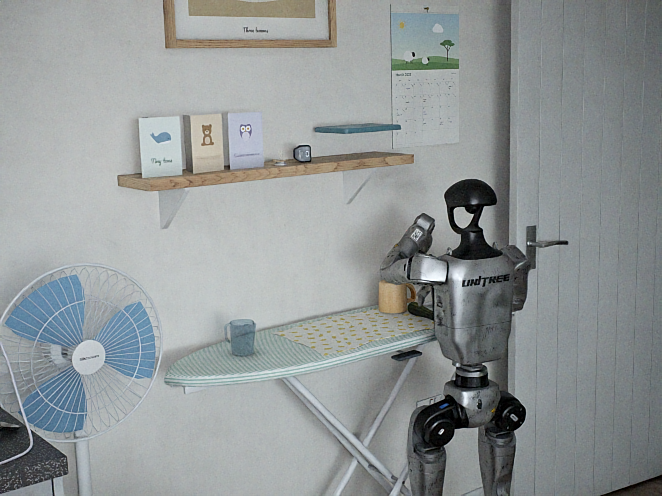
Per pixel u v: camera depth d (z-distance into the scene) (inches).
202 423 105.96
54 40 89.88
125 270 97.61
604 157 130.34
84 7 91.30
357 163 105.92
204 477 107.07
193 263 102.56
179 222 100.83
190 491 106.13
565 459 135.18
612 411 138.73
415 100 119.31
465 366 99.79
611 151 130.86
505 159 131.73
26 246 90.77
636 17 129.54
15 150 88.92
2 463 68.37
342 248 115.39
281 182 108.45
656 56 132.60
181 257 101.54
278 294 110.24
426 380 127.57
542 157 124.59
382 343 100.78
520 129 121.98
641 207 135.53
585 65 126.07
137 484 101.76
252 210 106.46
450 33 121.60
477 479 136.84
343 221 114.94
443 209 125.39
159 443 102.81
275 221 108.63
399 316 111.61
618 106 130.28
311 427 115.99
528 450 131.17
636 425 141.88
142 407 100.93
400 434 125.80
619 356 137.77
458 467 133.91
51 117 90.66
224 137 102.95
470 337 96.96
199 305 103.72
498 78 128.74
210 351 99.52
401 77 117.36
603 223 132.12
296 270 111.43
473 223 99.47
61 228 92.72
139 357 86.74
